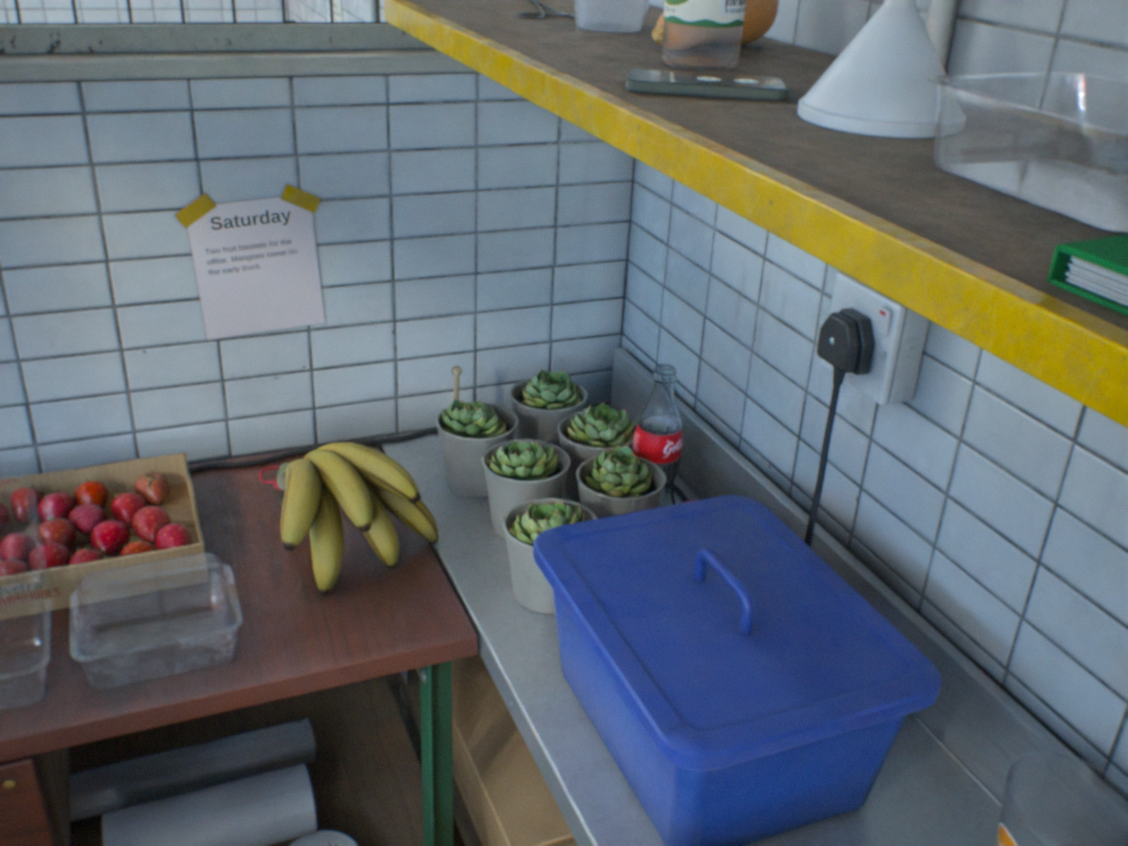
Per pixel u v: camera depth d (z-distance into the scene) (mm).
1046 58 714
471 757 1183
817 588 841
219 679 909
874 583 939
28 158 1041
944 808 818
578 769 837
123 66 1035
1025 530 790
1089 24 679
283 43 1119
